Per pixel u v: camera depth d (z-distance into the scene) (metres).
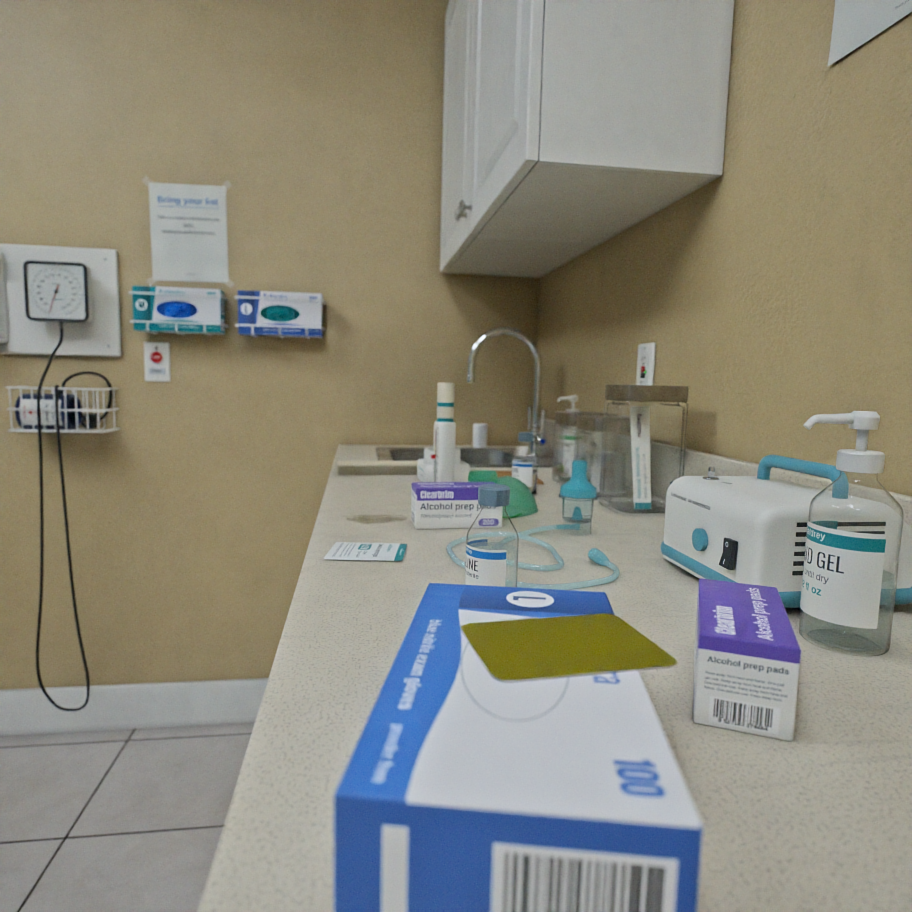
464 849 0.221
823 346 0.811
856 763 0.362
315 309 1.921
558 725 0.271
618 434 1.431
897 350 0.699
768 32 0.924
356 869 0.226
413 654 0.338
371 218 1.988
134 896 1.390
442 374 2.077
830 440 0.798
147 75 1.851
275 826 0.300
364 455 1.775
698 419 1.108
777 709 0.382
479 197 1.368
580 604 0.421
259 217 1.940
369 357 2.037
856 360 0.757
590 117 0.993
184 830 1.595
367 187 1.976
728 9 1.005
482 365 2.093
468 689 0.301
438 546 0.816
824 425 0.808
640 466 1.061
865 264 0.744
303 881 0.268
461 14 1.633
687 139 1.020
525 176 1.072
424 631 0.370
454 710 0.282
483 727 0.268
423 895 0.224
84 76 1.828
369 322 2.024
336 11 1.905
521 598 0.430
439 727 0.268
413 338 2.050
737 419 0.994
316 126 1.934
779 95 0.899
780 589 0.586
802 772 0.352
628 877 0.216
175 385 1.961
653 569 0.736
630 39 0.988
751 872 0.279
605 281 1.530
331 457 2.056
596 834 0.216
